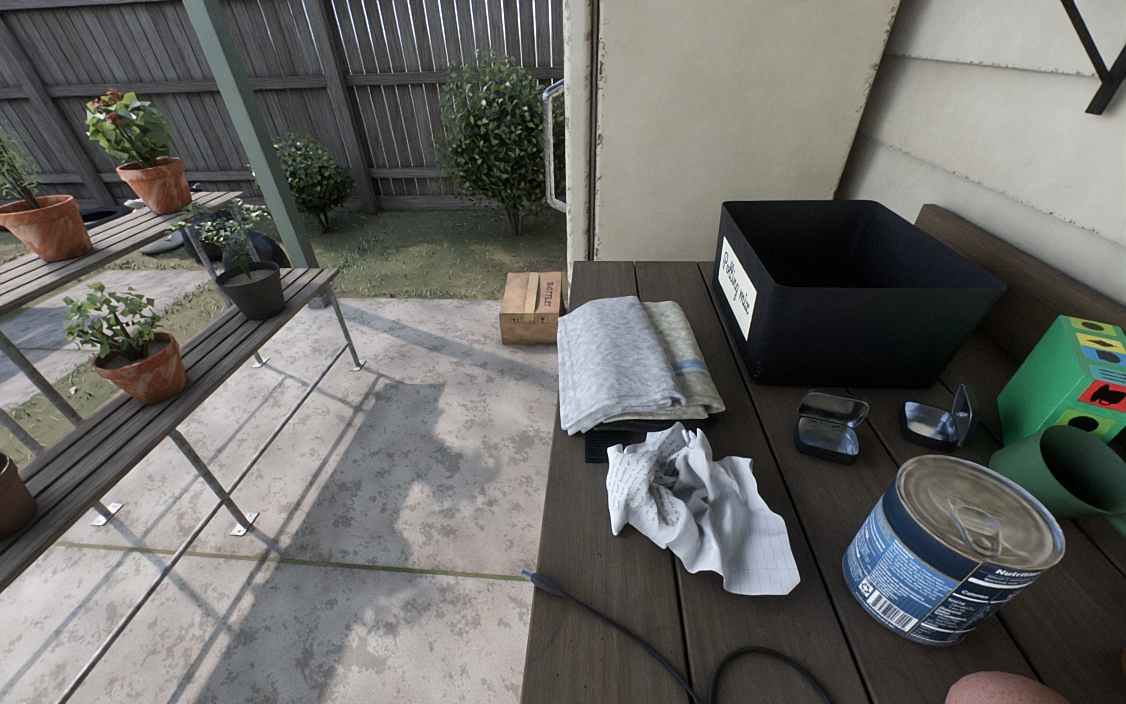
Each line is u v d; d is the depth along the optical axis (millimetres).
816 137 938
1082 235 553
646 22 850
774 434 503
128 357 1155
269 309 1529
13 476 878
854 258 729
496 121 2738
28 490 931
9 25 3306
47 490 979
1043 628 337
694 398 508
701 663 327
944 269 545
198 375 1297
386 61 3216
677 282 805
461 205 3775
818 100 899
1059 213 569
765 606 357
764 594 364
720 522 409
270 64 3297
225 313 1587
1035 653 324
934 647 330
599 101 938
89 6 3186
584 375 553
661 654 333
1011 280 604
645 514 408
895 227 637
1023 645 329
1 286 1090
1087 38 487
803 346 524
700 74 891
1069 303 529
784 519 418
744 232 735
